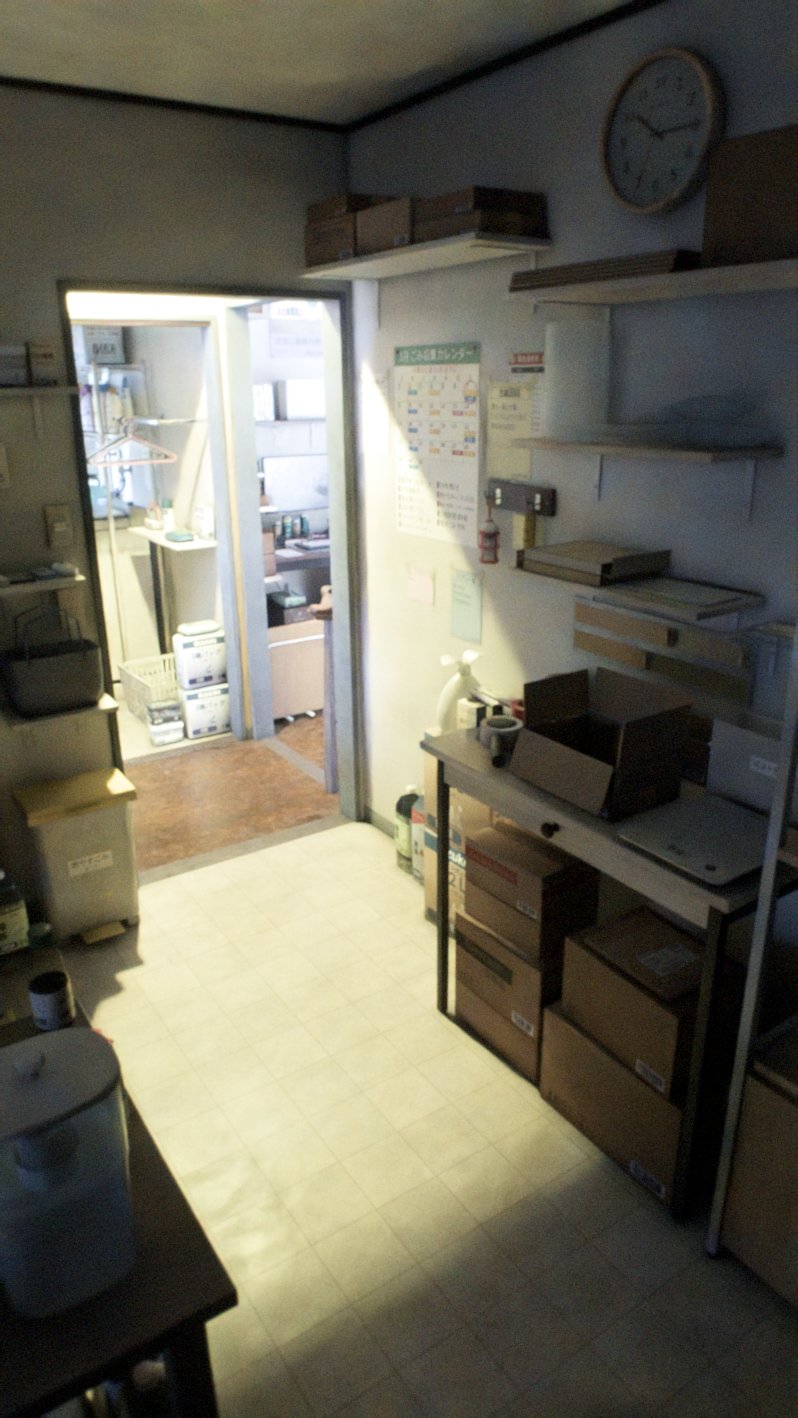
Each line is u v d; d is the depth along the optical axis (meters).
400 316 2.732
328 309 2.963
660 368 1.990
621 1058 1.892
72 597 2.675
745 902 1.542
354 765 3.444
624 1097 1.895
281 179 2.700
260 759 4.128
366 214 2.403
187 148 2.529
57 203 2.387
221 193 2.615
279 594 5.181
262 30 1.984
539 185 2.170
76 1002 1.406
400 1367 1.552
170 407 4.397
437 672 2.946
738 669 1.969
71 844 2.664
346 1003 2.496
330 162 2.768
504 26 1.978
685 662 2.087
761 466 1.833
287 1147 2.020
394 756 3.278
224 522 4.000
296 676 4.518
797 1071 1.530
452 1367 1.551
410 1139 2.039
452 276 2.500
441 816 2.253
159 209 2.534
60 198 2.388
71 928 2.747
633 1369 1.541
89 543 2.673
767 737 1.745
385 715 3.274
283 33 2.004
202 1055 2.304
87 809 2.634
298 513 5.586
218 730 4.406
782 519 1.818
